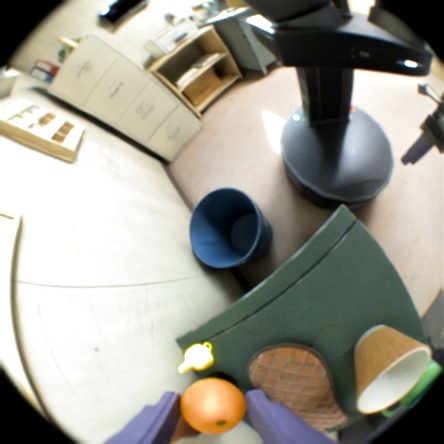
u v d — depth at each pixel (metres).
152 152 1.407
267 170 0.918
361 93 0.620
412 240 0.395
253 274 0.835
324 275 0.183
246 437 0.095
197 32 0.639
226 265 0.554
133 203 0.578
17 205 0.126
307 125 0.588
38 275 0.127
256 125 1.023
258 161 0.960
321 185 0.526
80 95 0.489
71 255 0.227
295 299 0.195
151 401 0.120
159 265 0.454
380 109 0.539
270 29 0.121
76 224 0.286
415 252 0.369
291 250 0.764
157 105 0.921
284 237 0.796
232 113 1.166
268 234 0.686
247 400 0.058
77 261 0.233
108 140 0.774
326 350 0.146
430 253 0.288
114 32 0.428
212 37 0.753
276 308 0.205
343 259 0.173
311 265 0.196
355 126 0.465
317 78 0.337
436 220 0.279
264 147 0.958
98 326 0.179
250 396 0.057
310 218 0.746
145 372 0.170
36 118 0.197
